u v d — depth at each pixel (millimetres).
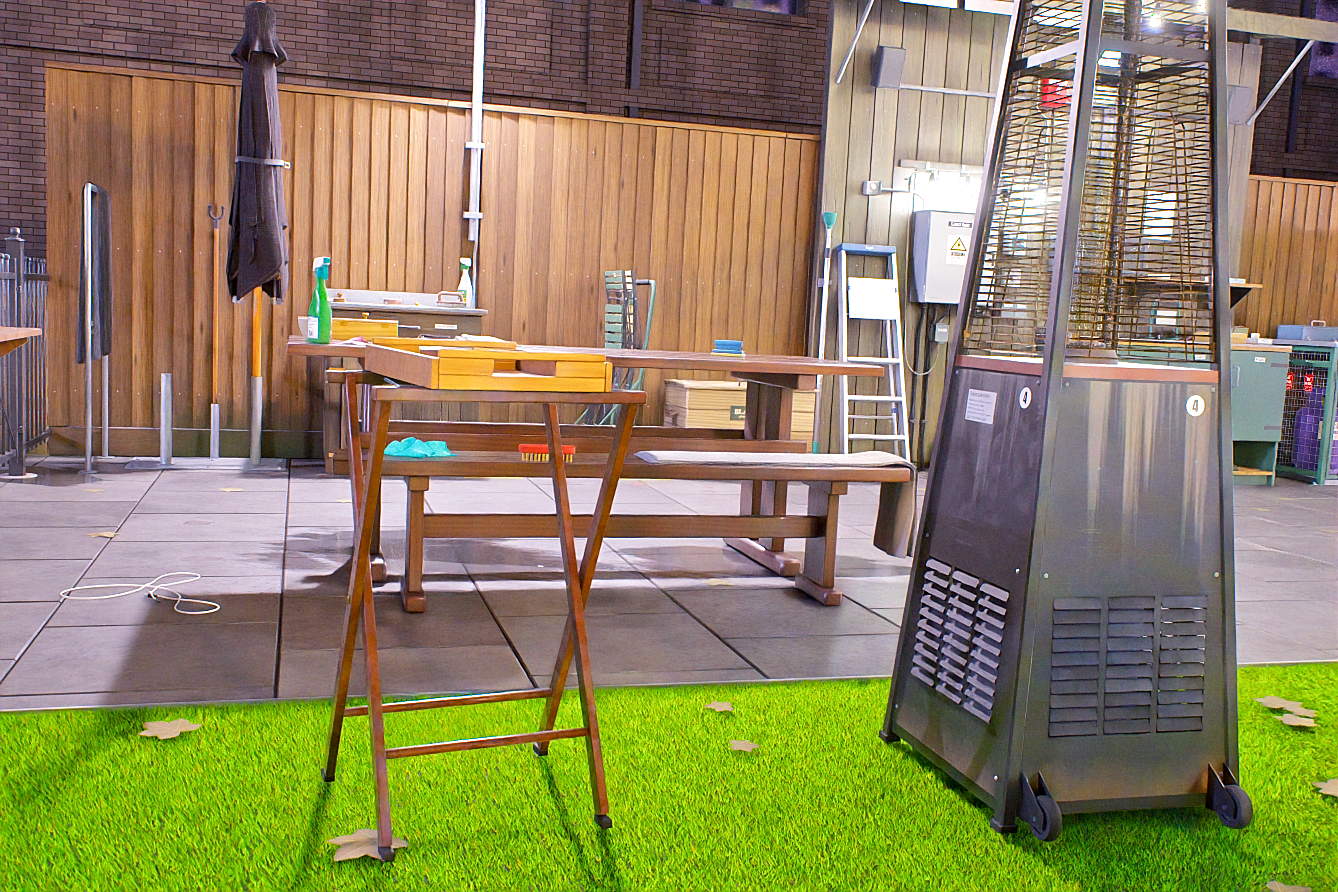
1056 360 2308
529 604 3886
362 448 4111
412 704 2393
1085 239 2326
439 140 6987
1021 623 2316
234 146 6702
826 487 4056
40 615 3490
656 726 2817
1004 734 2336
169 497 5507
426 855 2131
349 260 6934
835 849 2221
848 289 7444
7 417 5691
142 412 6728
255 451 6536
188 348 6756
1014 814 2325
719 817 2334
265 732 2656
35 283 6215
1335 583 4891
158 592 3808
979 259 2616
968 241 7597
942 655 2595
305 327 4142
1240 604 4415
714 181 7455
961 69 7662
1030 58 2492
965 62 7664
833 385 7677
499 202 7114
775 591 4238
